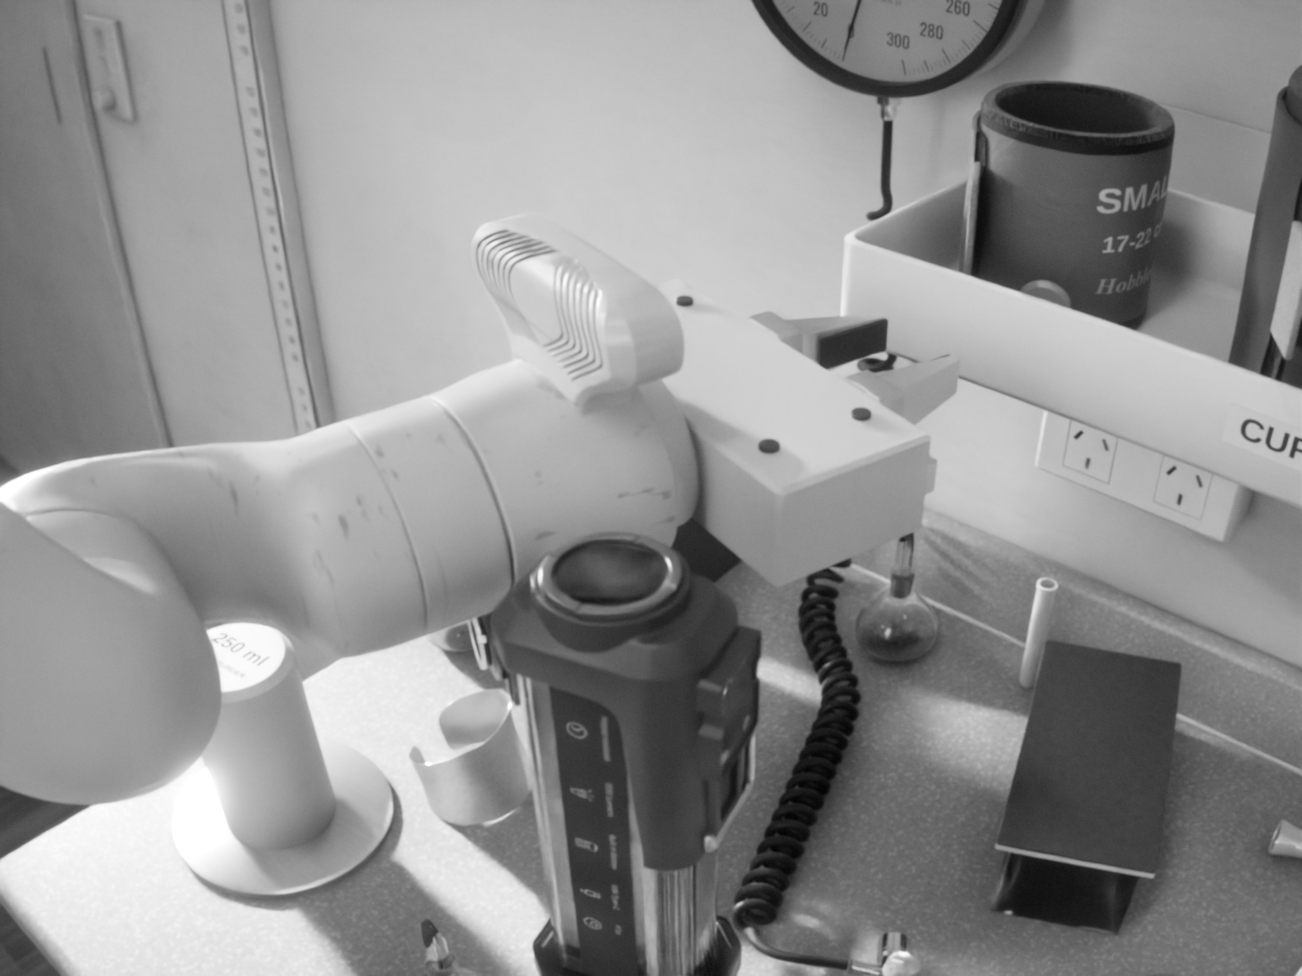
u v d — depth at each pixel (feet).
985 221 1.691
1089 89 1.714
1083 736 2.168
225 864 2.206
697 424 1.326
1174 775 2.336
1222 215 1.765
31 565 0.986
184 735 1.083
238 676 2.052
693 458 1.331
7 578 0.974
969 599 2.715
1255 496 2.208
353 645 1.213
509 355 3.509
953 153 2.319
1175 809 2.265
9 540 0.978
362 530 1.173
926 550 2.736
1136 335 1.439
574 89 2.886
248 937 2.094
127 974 2.018
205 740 1.120
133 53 4.181
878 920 2.105
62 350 5.939
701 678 1.060
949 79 2.012
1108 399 1.501
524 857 2.246
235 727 2.055
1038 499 2.551
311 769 2.199
